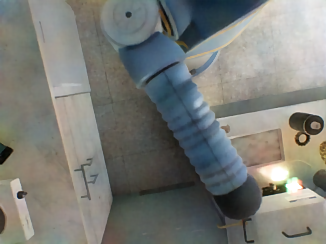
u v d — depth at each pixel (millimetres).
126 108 1946
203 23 585
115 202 1944
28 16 975
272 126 1109
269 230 953
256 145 1115
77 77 1556
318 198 972
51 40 1209
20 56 997
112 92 1922
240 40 1903
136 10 531
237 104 1797
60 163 1073
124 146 1992
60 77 1241
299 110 1103
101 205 1571
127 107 1945
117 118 1955
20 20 976
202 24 586
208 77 1936
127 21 532
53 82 1134
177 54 544
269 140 1114
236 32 932
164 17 543
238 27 868
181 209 1670
